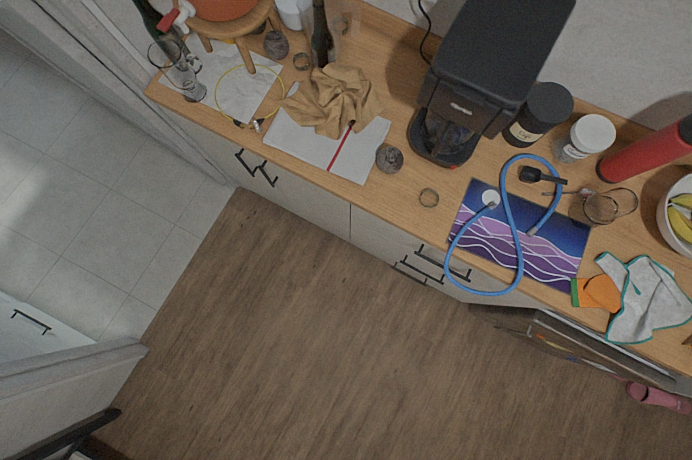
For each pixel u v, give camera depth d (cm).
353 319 162.5
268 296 164.4
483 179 81.4
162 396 155.5
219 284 165.4
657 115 74.3
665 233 72.5
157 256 167.9
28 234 169.8
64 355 120.6
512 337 161.1
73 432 130.1
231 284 165.4
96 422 139.9
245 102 85.0
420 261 115.9
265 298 164.2
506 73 52.0
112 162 177.3
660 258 77.9
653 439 153.2
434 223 79.3
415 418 154.1
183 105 84.9
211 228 170.7
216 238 169.8
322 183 81.0
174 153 178.5
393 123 84.1
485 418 154.2
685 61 62.8
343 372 157.8
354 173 80.9
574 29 66.1
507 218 78.9
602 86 74.0
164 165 177.1
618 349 101.4
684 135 61.6
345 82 78.8
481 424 153.7
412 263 127.4
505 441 152.4
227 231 170.5
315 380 157.1
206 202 173.3
